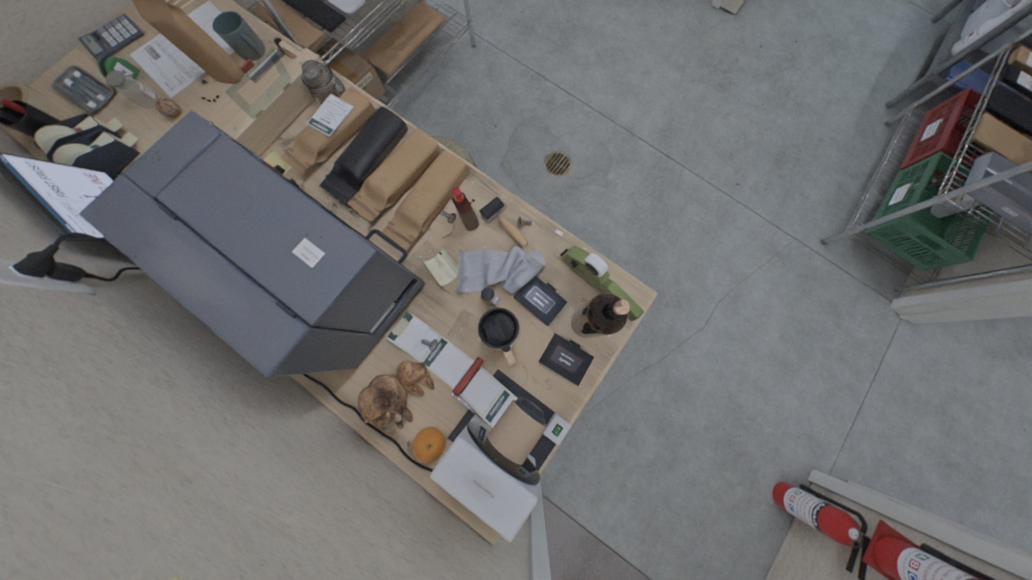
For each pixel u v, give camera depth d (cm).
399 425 78.2
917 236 158.3
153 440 44.5
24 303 49.3
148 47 99.5
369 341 77.5
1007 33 162.8
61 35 96.8
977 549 92.0
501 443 61.8
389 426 73.3
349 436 76.3
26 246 59.9
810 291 168.1
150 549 34.0
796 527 141.7
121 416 44.4
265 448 56.6
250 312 54.6
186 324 72.3
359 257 57.2
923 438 154.4
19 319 46.5
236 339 53.6
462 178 90.7
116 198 58.1
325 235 57.8
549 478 146.5
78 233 56.4
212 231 57.4
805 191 180.1
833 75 197.1
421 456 72.1
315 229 58.0
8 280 50.3
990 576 87.9
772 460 150.6
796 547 136.5
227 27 94.8
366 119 94.6
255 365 52.8
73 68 96.2
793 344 162.2
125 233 56.8
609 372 156.9
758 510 146.0
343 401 80.0
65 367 45.0
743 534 143.9
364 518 57.4
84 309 56.4
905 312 163.3
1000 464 152.8
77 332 51.3
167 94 96.4
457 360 82.5
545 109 186.1
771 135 186.9
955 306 143.2
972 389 159.9
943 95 196.6
